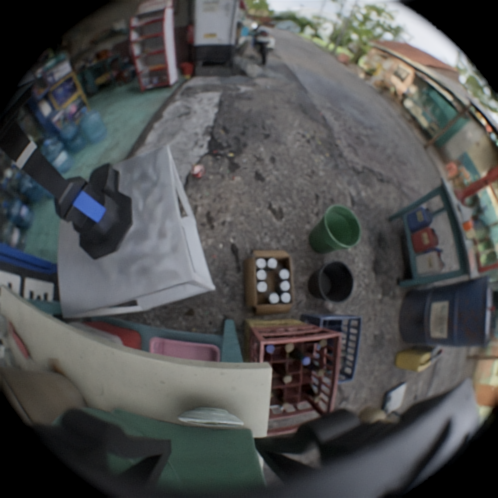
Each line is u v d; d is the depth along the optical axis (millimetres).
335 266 1007
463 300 541
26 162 69
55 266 548
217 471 84
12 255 232
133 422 135
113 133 1251
